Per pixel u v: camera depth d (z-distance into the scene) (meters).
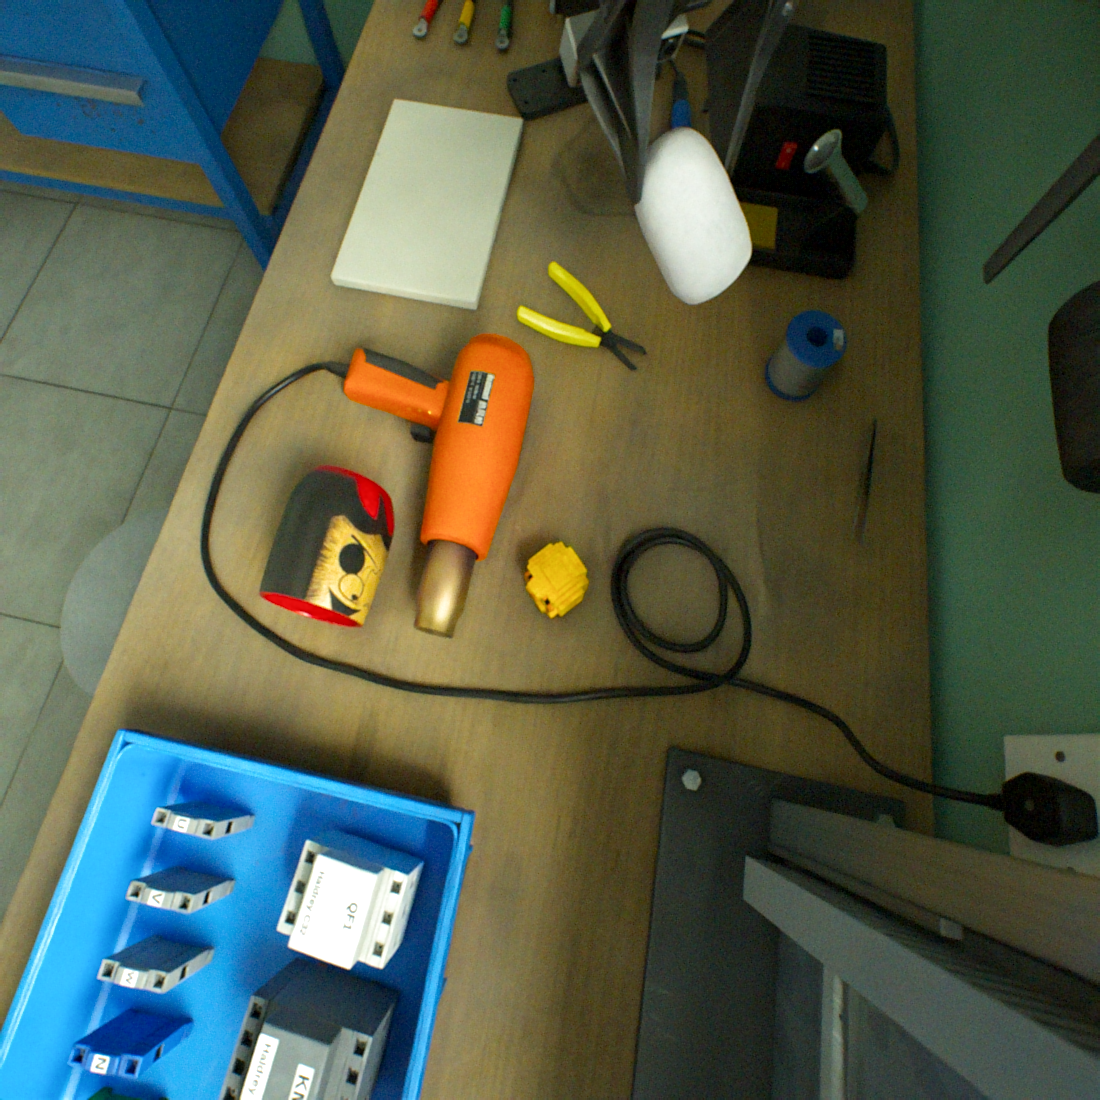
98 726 0.449
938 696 0.473
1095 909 0.170
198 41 1.116
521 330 0.560
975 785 0.416
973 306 0.513
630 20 0.276
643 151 0.327
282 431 0.527
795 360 0.493
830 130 0.534
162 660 0.464
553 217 0.603
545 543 0.493
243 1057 0.324
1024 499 0.415
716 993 0.385
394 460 0.518
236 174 1.216
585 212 0.605
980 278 0.510
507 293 0.574
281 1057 0.308
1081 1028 0.158
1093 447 0.269
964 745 0.434
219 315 1.545
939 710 0.469
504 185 0.601
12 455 1.420
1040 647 0.380
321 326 0.563
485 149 0.617
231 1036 0.384
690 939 0.395
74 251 1.614
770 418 0.529
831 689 0.455
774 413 0.531
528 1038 0.386
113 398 1.468
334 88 1.563
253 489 0.510
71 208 1.662
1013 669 0.399
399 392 0.477
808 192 0.593
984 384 0.481
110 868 0.384
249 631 0.471
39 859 0.421
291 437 0.526
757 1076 0.371
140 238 1.627
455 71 0.671
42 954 0.343
